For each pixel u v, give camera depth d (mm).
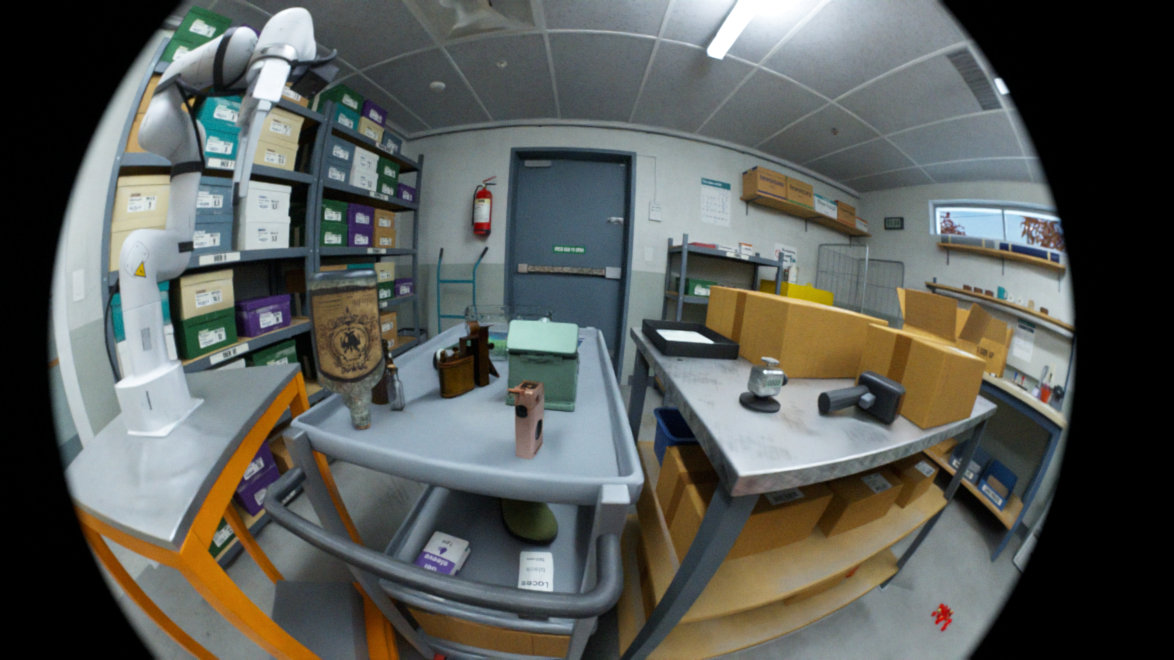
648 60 1181
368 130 1261
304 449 252
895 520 379
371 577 328
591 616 156
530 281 2764
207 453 151
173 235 150
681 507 529
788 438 281
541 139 2209
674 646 494
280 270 1165
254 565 514
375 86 1270
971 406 190
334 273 254
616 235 2603
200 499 105
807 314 447
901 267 1562
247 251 694
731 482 241
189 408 192
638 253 2432
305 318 1200
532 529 536
